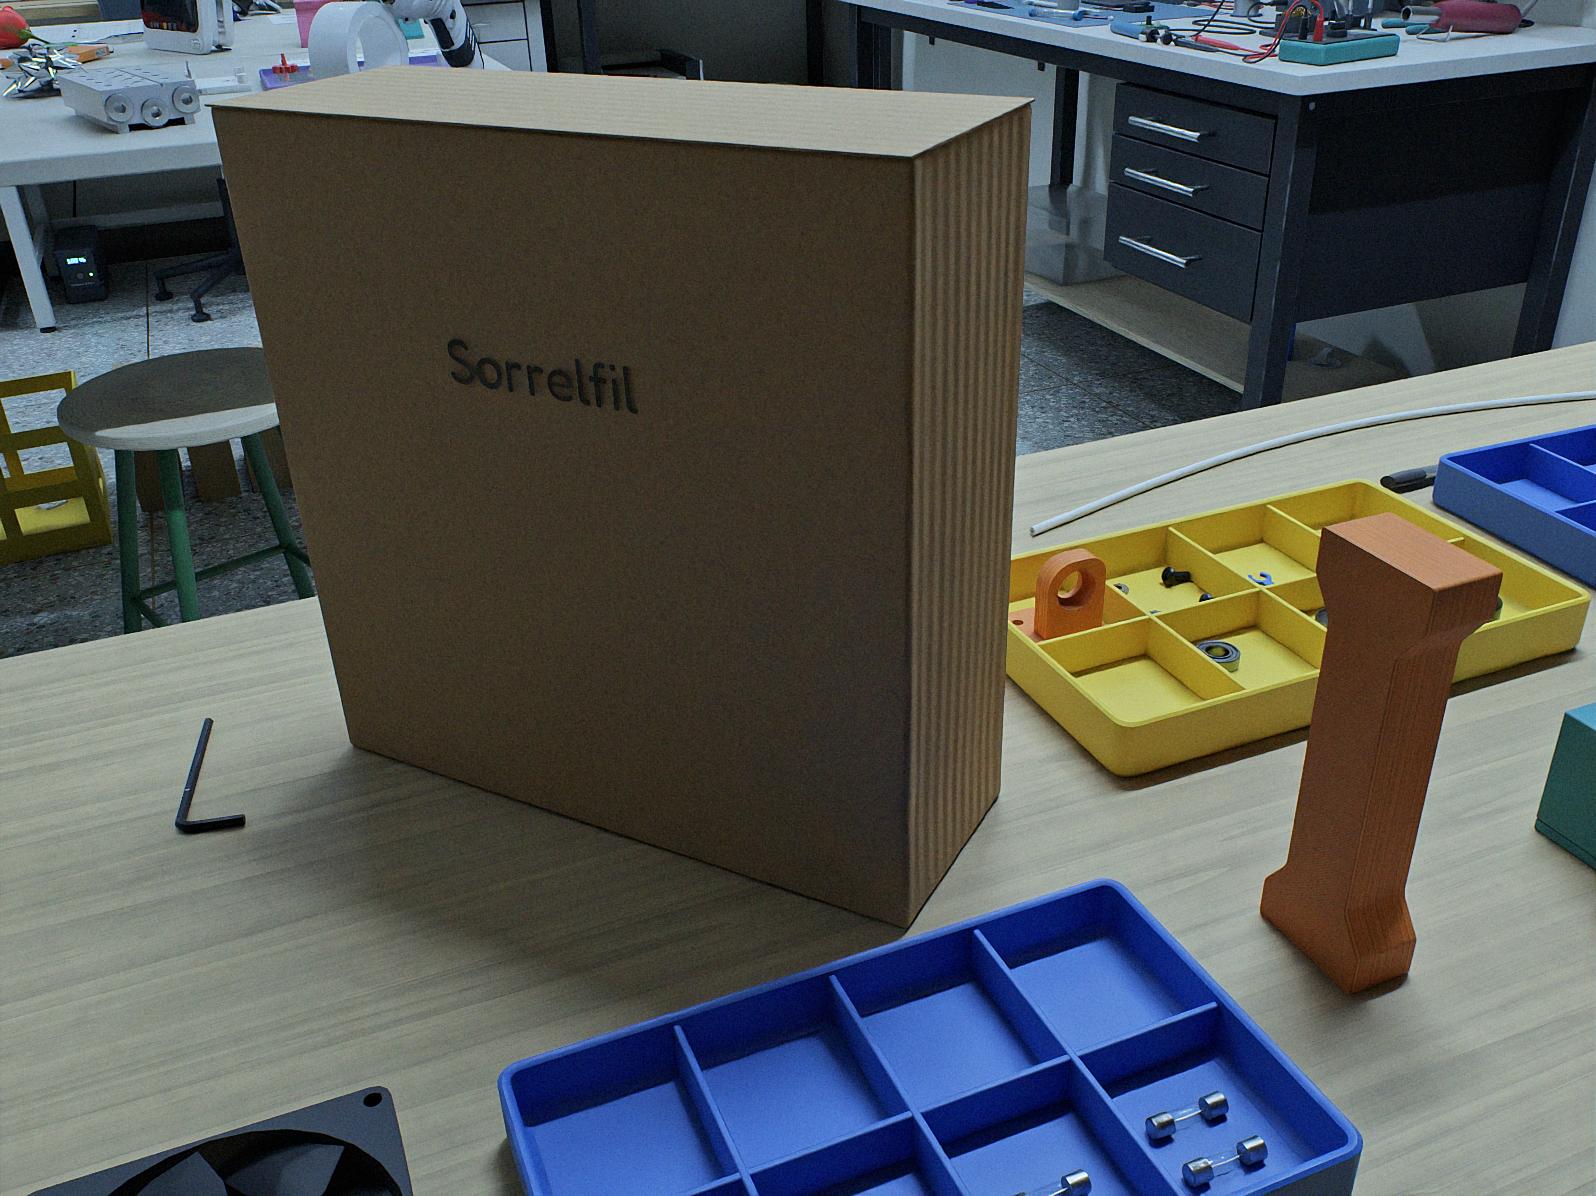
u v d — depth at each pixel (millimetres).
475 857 430
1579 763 405
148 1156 316
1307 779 365
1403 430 702
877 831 382
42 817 454
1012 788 452
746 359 334
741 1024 351
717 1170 321
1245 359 2549
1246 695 456
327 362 404
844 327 318
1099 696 490
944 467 346
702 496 359
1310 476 657
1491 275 2155
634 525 374
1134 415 2787
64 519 2491
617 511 375
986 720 421
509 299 361
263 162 382
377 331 389
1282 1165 318
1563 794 412
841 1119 333
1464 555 324
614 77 400
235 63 1900
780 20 4488
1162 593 554
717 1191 302
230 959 393
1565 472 616
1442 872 410
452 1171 328
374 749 478
